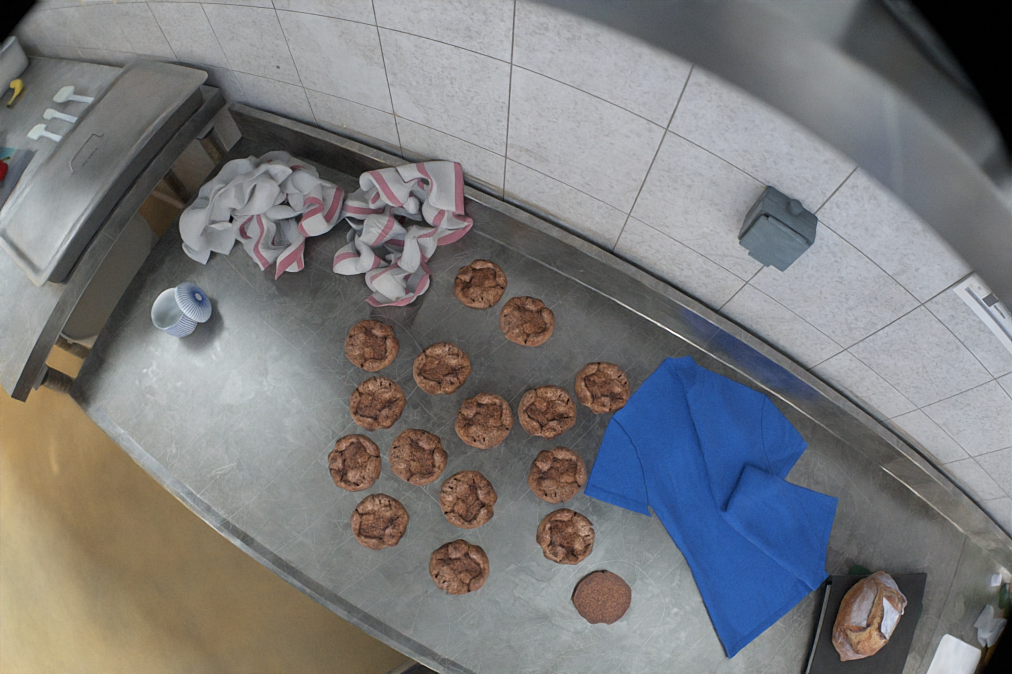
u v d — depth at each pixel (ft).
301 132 2.909
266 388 2.847
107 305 3.790
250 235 2.937
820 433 2.744
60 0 2.269
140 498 5.572
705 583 2.519
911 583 2.386
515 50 1.753
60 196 2.484
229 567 5.390
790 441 2.730
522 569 2.604
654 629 2.505
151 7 2.226
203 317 2.820
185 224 2.884
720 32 0.324
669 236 2.364
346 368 2.869
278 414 2.810
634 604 2.544
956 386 1.769
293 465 2.742
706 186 1.910
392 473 2.731
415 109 2.430
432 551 2.632
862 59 0.264
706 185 1.905
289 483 2.719
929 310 1.579
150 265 3.065
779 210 1.646
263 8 2.024
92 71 3.121
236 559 5.415
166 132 2.713
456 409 2.809
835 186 1.462
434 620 2.542
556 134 2.126
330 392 2.837
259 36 2.279
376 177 2.726
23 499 5.522
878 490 2.641
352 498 2.700
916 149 0.285
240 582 5.350
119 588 5.275
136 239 3.942
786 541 2.567
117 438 2.755
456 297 2.956
